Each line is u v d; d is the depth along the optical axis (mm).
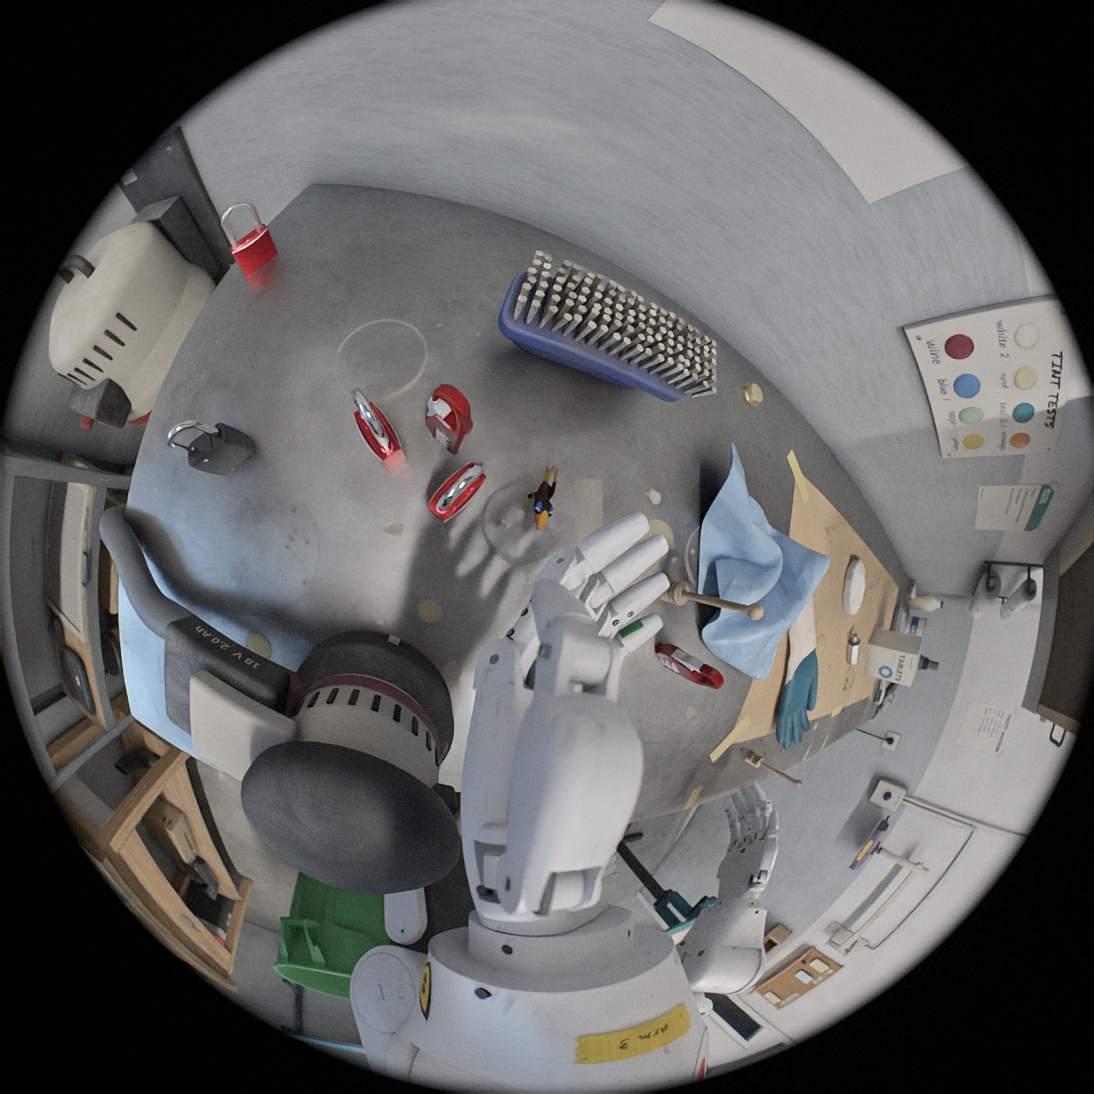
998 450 134
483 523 238
